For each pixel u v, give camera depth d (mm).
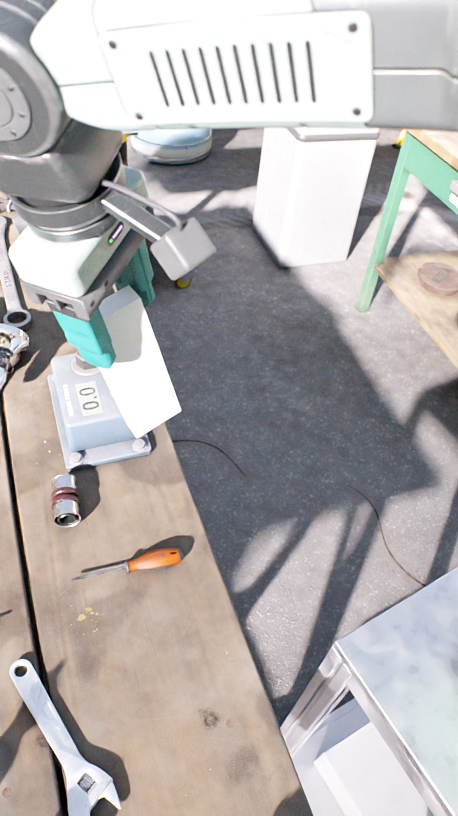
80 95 250
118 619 721
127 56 226
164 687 671
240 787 605
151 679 676
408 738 631
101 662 684
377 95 213
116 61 230
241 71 220
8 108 257
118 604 735
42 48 233
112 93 245
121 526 810
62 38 227
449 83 197
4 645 687
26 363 1007
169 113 246
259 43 208
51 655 684
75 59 234
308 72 212
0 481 843
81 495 839
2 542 778
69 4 223
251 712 659
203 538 808
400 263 2321
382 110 218
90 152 307
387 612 732
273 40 205
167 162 3209
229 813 587
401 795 1072
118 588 749
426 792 622
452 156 1714
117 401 530
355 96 215
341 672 715
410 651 699
